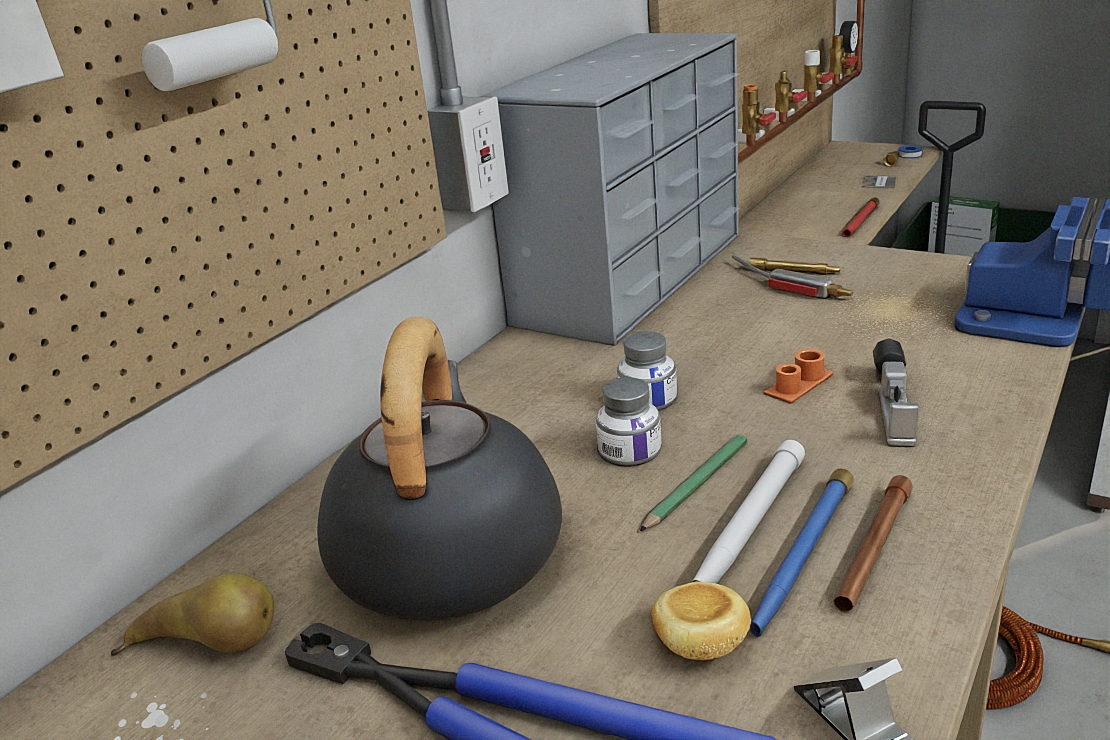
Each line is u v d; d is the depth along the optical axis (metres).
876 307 1.211
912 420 0.918
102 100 0.712
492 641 0.753
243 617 0.738
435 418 0.802
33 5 0.612
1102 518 2.195
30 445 0.710
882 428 0.966
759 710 0.668
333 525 0.757
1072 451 2.435
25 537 0.747
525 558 0.755
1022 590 2.017
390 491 0.737
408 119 1.000
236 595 0.742
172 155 0.770
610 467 0.952
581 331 1.205
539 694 0.672
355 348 1.031
